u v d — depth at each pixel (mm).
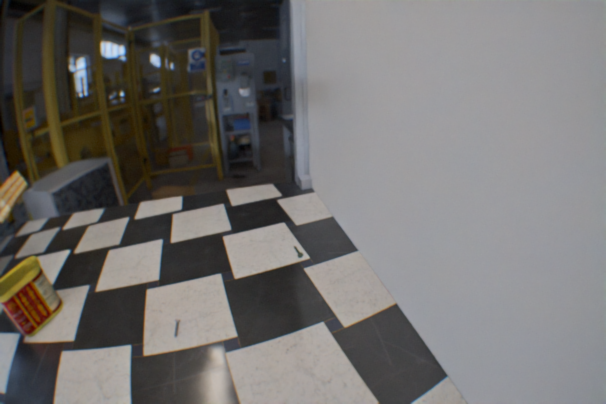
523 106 110
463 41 141
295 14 466
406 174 251
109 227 465
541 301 106
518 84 109
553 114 90
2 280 166
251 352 239
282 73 2176
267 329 268
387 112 266
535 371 97
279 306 300
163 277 339
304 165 630
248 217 505
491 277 152
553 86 85
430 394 179
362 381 204
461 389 170
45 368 148
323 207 537
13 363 123
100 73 1629
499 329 139
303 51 509
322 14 385
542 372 91
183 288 322
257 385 203
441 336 209
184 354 227
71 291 281
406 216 261
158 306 287
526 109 108
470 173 167
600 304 61
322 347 245
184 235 445
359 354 234
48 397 117
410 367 211
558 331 88
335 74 385
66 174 976
